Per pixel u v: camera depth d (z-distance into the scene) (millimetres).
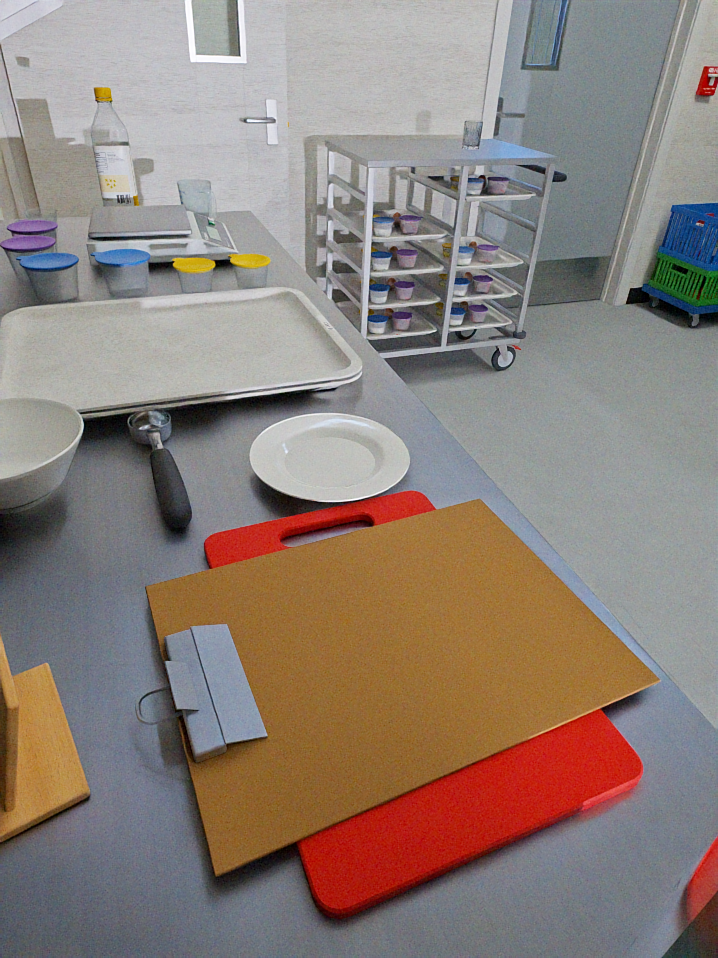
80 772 378
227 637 457
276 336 924
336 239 3027
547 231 3504
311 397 799
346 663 445
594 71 3095
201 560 545
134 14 2197
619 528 2038
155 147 2438
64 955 310
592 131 3265
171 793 378
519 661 452
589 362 3109
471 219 3187
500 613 489
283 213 2733
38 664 451
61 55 2193
